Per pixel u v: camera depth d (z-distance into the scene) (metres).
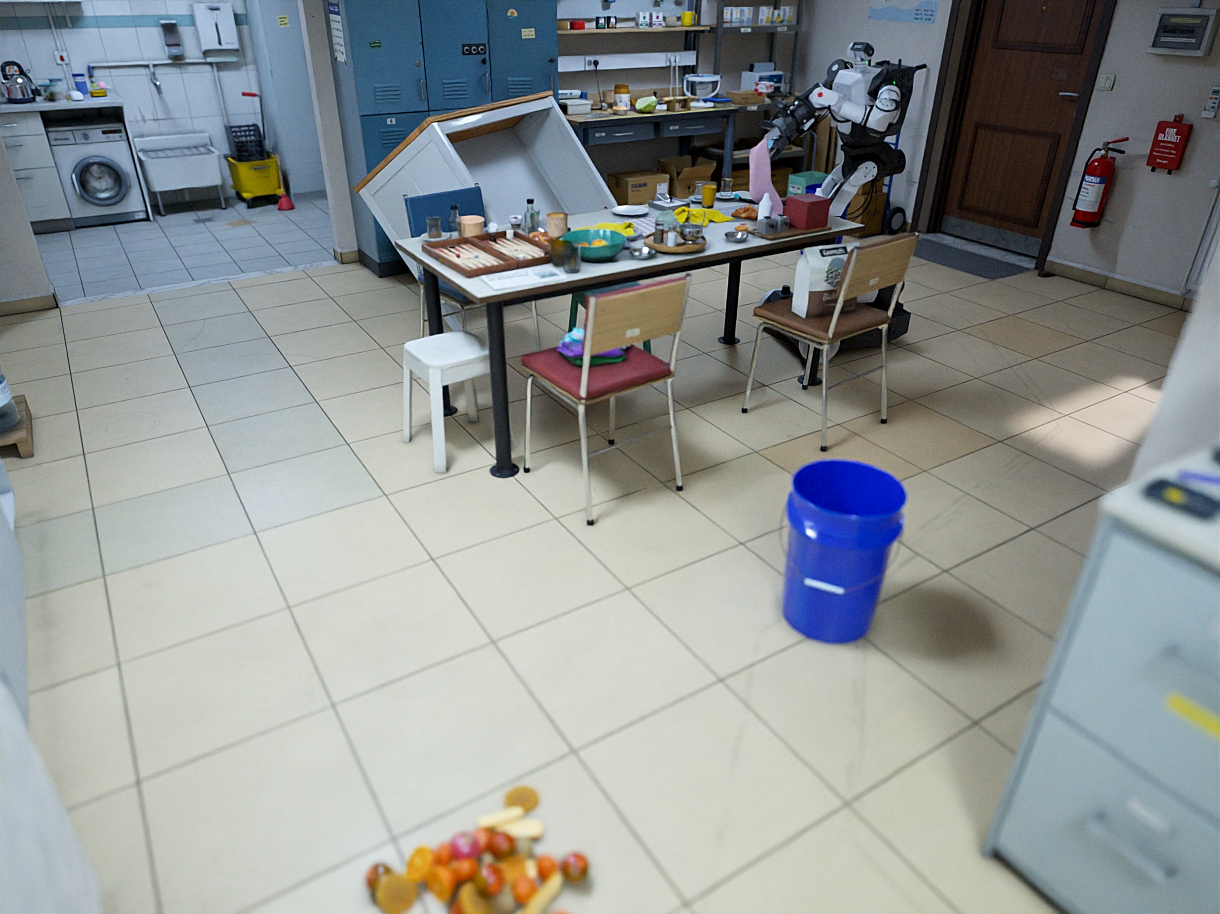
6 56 6.045
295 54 6.593
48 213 6.092
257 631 2.418
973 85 5.762
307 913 1.688
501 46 5.012
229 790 1.943
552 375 2.833
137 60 6.461
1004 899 1.720
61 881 1.393
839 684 2.245
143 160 6.385
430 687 2.229
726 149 6.083
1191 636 1.300
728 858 1.798
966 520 2.932
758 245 3.283
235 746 2.055
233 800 1.920
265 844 1.823
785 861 1.792
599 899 1.716
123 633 2.408
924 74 5.843
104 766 2.001
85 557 2.724
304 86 6.723
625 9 5.804
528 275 2.912
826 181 4.038
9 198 4.464
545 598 2.552
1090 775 1.521
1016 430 3.523
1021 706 2.179
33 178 5.958
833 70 3.932
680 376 3.991
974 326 4.588
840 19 6.321
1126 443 3.427
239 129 6.961
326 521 2.910
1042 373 4.039
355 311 4.755
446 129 4.001
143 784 1.957
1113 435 3.488
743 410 3.649
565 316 4.698
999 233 5.880
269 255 5.713
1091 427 3.550
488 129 4.714
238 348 4.271
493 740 2.075
